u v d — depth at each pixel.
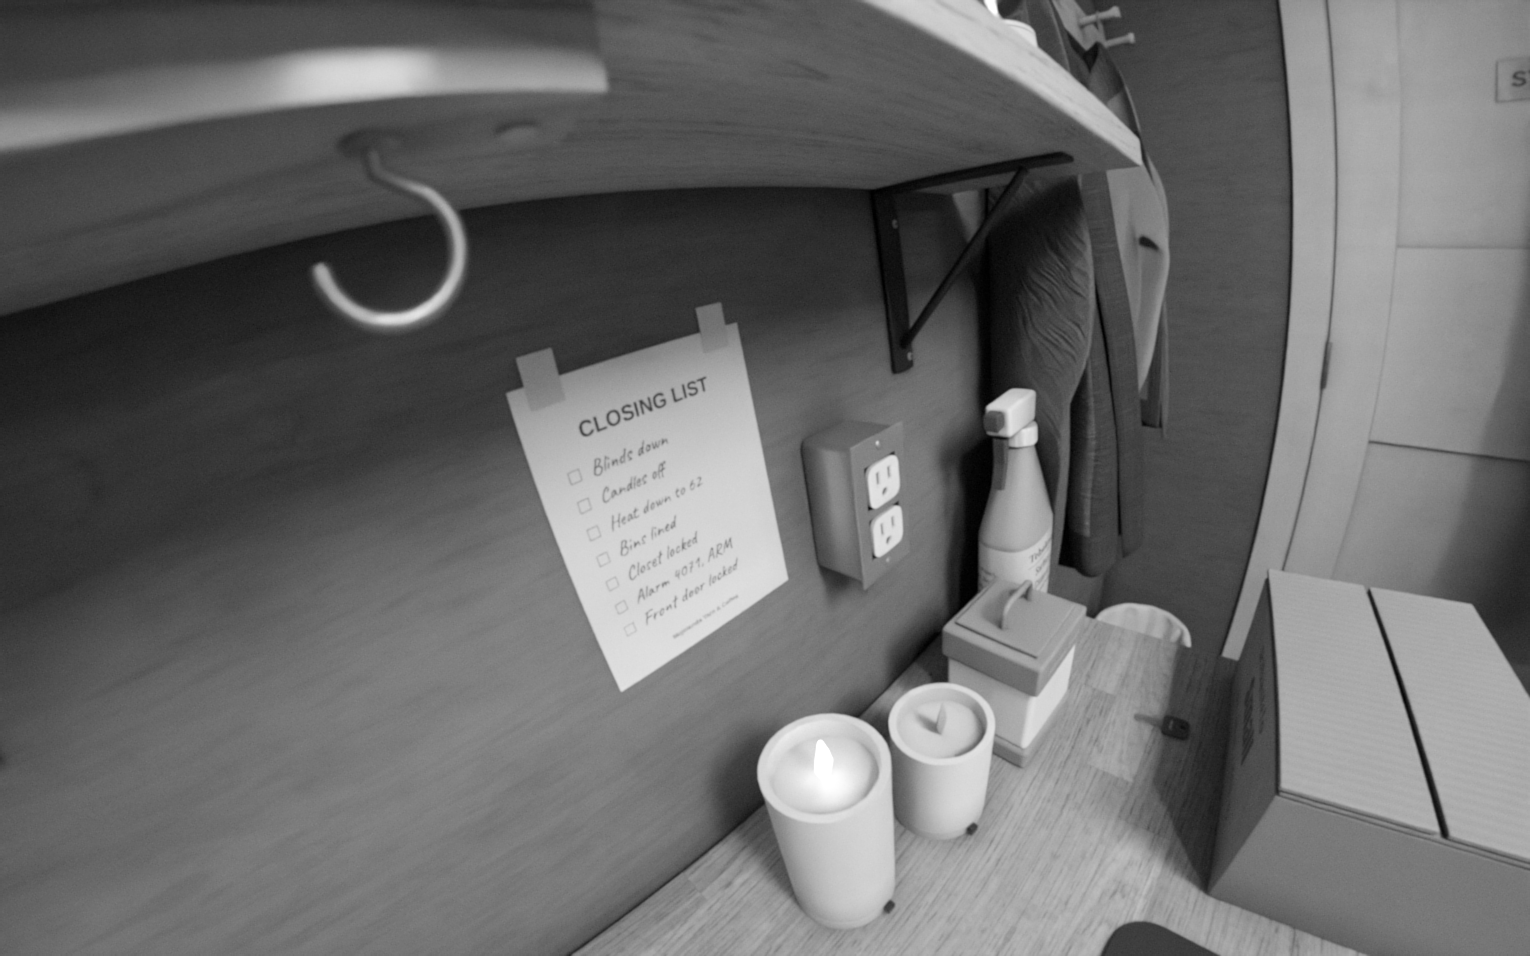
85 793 0.098
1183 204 0.873
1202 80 0.744
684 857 0.327
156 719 0.119
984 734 0.309
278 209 0.111
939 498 0.497
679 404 0.279
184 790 0.124
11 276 0.065
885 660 0.474
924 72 0.130
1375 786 0.151
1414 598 0.238
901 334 0.407
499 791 0.227
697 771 0.325
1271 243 0.765
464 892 0.212
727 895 0.300
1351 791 0.155
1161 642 0.439
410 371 0.185
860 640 0.437
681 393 0.279
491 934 0.223
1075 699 0.408
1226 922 0.197
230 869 0.133
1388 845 0.137
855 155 0.239
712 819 0.342
